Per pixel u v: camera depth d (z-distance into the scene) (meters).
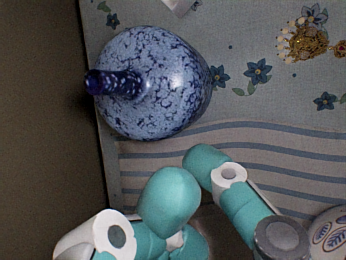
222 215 0.242
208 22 0.250
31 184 0.313
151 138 0.204
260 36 0.237
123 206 0.315
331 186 0.235
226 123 0.257
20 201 0.297
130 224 0.082
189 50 0.190
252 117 0.250
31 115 0.320
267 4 0.231
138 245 0.080
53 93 0.356
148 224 0.088
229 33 0.245
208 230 0.249
